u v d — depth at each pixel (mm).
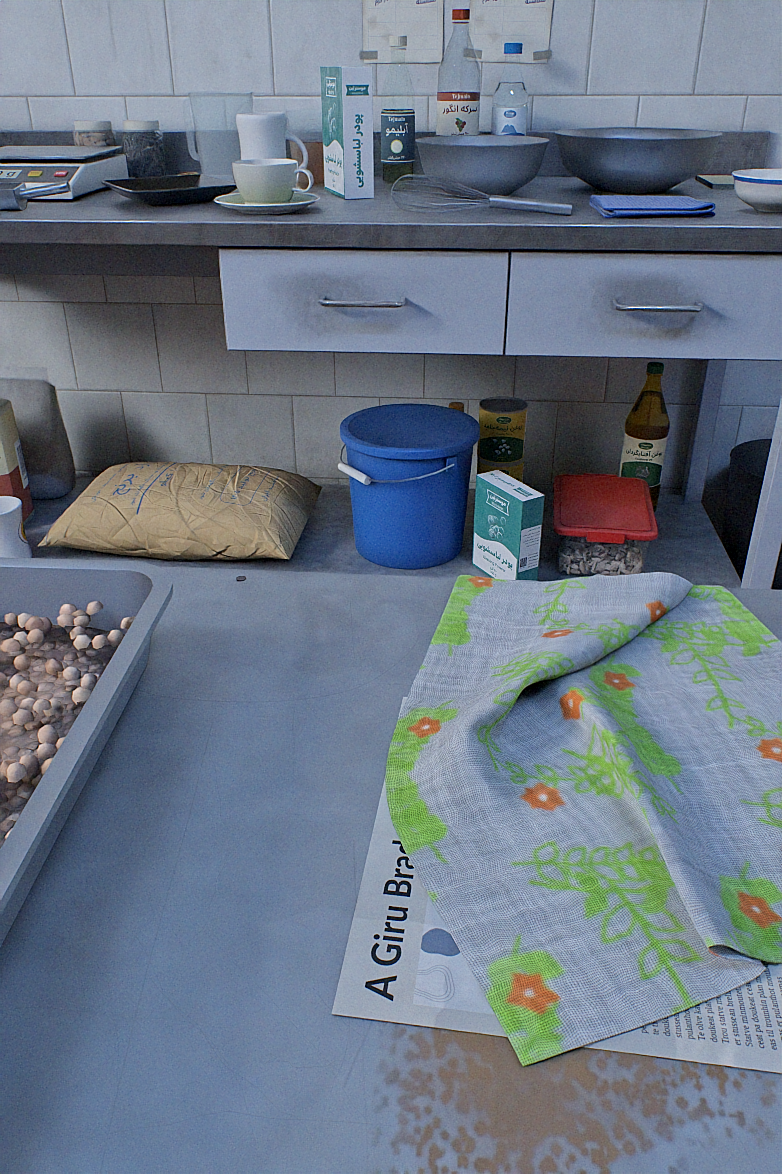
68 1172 250
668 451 2097
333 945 313
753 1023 286
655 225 1292
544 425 2091
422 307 1387
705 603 505
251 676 451
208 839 356
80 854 350
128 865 345
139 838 357
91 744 341
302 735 411
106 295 2030
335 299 1392
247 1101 267
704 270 1327
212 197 1491
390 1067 275
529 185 1692
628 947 309
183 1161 252
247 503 1801
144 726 417
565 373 2029
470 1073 273
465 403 2082
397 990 296
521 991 294
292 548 1783
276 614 501
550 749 398
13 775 339
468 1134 257
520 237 1313
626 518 1746
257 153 1592
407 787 376
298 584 530
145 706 430
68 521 1803
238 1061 277
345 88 1449
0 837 338
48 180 1514
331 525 1976
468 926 317
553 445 2113
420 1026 287
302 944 314
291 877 340
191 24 1759
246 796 377
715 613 496
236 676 451
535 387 2050
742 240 1290
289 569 1806
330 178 1593
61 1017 290
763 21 1680
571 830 356
